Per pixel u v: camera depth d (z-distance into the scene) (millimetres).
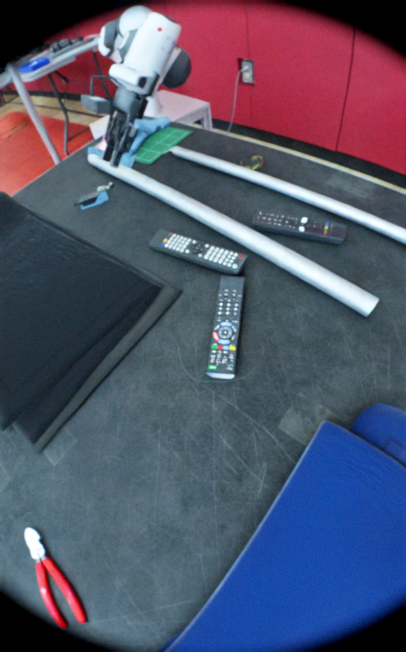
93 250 679
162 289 597
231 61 1583
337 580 279
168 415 471
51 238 722
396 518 317
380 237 608
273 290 570
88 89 2571
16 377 525
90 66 2298
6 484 440
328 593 275
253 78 1619
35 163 2237
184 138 908
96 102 530
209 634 272
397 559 294
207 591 346
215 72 1705
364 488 322
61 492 427
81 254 676
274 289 571
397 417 399
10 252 716
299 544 302
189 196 748
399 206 651
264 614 270
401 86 1145
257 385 479
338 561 286
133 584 357
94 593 353
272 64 1458
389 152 1433
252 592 287
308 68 1361
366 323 511
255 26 1325
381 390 450
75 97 2870
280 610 270
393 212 642
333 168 747
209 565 362
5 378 527
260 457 424
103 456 450
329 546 293
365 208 657
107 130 670
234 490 406
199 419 462
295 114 1614
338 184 710
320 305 541
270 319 538
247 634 261
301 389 467
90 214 762
